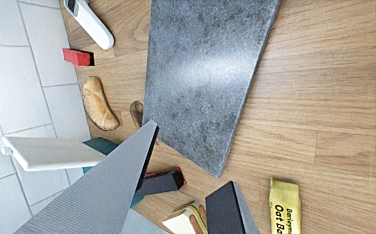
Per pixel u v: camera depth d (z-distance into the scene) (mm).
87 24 365
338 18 162
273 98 212
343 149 183
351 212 192
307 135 200
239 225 71
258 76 216
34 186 477
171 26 260
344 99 173
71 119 532
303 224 227
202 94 256
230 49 215
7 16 411
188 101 275
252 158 248
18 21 426
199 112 268
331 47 169
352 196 188
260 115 226
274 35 195
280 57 197
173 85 286
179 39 257
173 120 306
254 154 244
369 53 155
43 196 494
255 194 259
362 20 153
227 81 228
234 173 272
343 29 161
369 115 165
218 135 257
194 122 278
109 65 410
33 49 452
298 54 186
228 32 212
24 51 439
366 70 159
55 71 491
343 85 171
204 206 331
